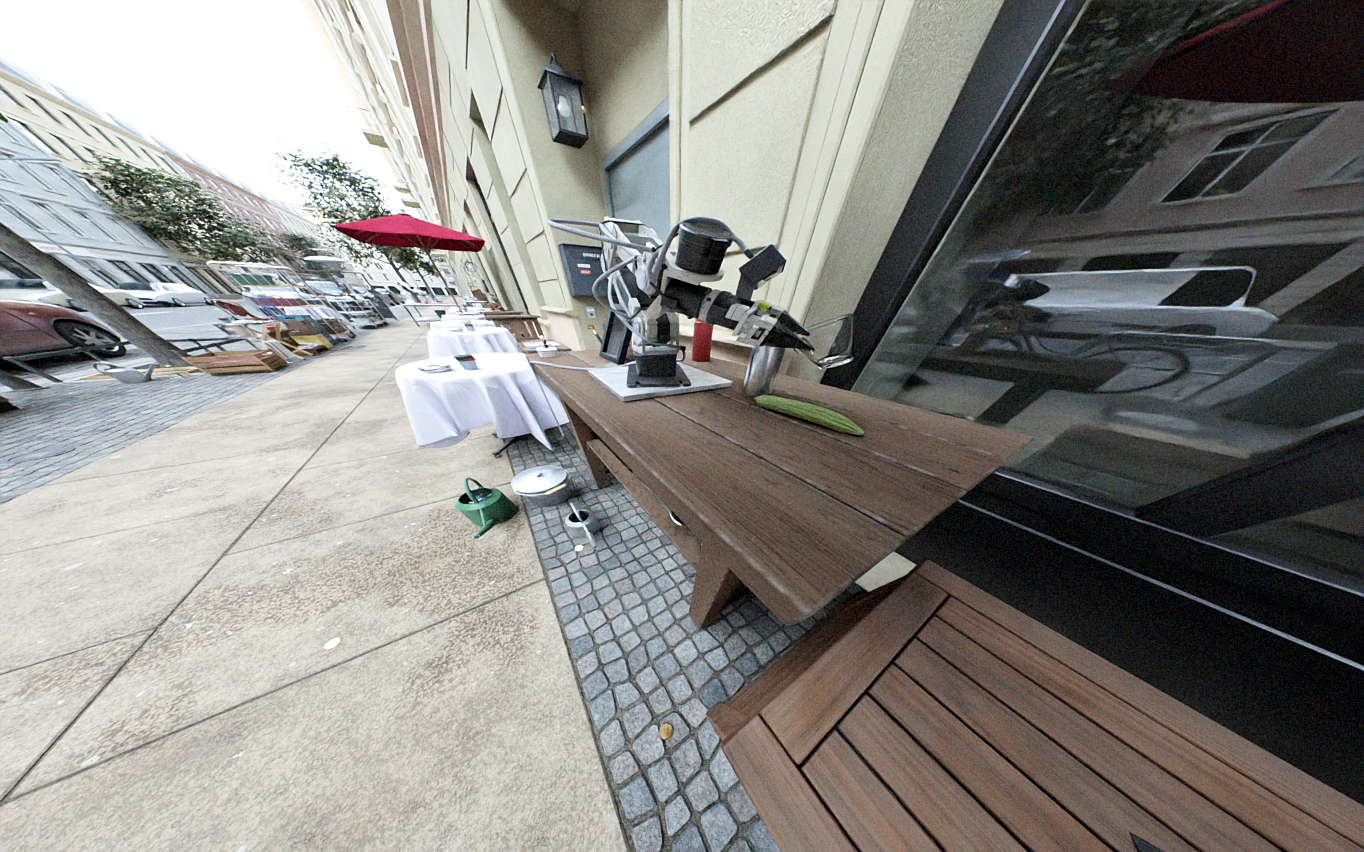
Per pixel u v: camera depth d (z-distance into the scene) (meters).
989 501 0.739
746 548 0.212
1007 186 1.061
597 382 0.615
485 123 1.876
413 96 2.816
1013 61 0.443
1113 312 1.264
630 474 0.904
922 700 0.341
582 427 1.050
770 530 0.229
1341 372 0.971
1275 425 1.096
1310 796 0.278
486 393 1.178
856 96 0.454
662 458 0.329
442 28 1.740
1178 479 1.201
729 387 0.598
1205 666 0.565
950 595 0.467
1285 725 0.519
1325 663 0.460
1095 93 0.949
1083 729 0.320
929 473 0.311
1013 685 0.356
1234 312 1.064
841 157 0.503
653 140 1.320
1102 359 1.342
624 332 0.716
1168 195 1.065
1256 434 1.133
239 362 3.023
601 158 1.656
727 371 0.731
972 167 0.527
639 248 0.332
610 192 1.765
